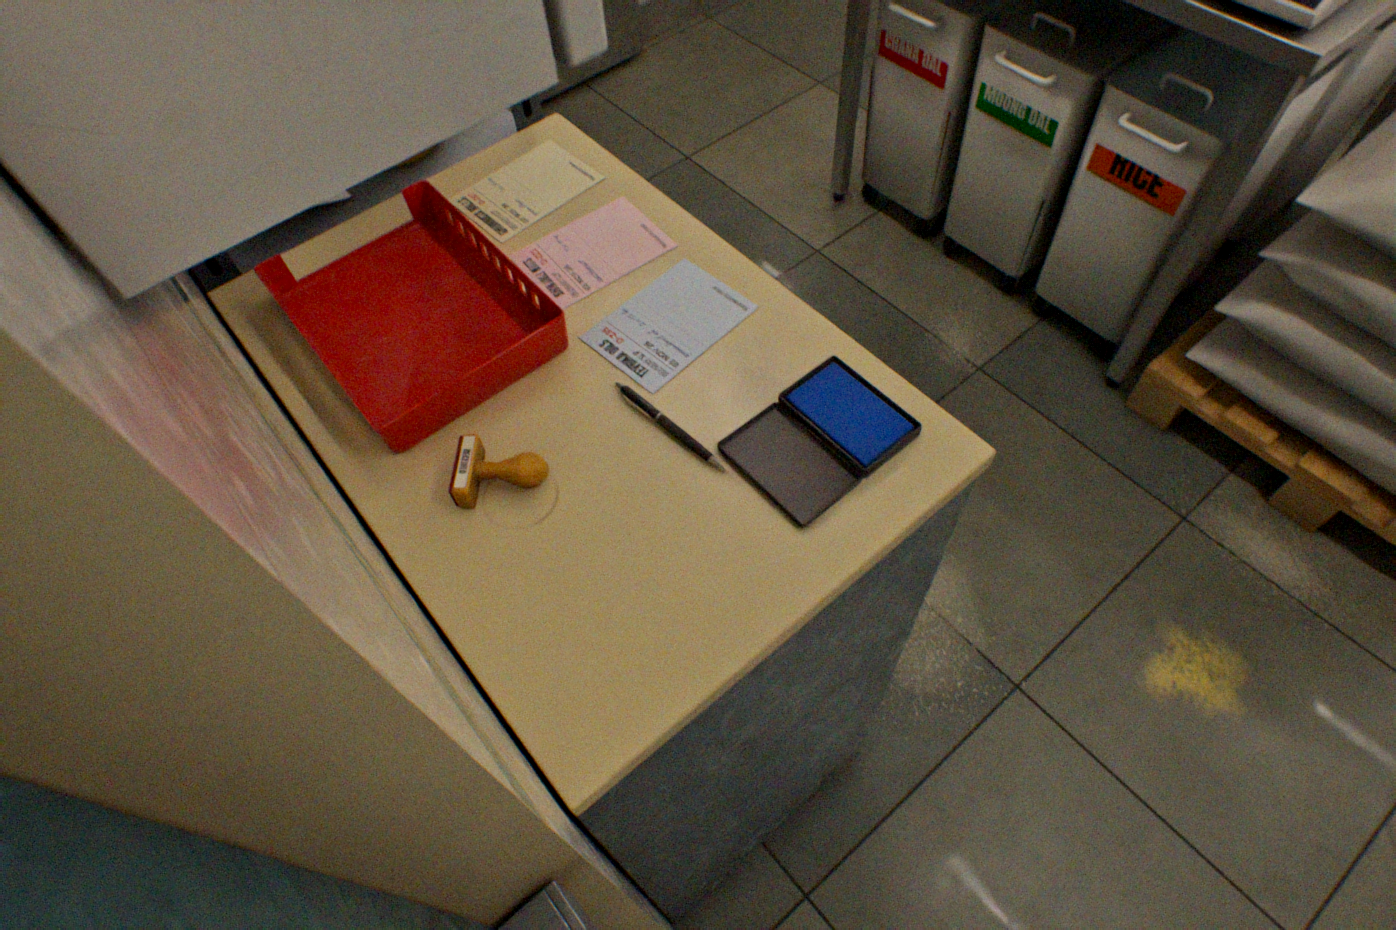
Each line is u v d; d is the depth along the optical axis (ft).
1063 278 6.390
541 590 2.236
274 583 0.510
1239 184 4.875
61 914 0.424
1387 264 4.654
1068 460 6.124
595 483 2.415
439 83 0.731
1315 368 5.119
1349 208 4.492
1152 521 5.816
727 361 2.643
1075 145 5.786
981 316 6.936
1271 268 5.474
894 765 5.002
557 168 3.208
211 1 0.582
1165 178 5.260
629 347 2.688
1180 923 4.480
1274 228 7.344
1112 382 6.436
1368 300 4.666
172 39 0.581
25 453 0.358
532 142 3.314
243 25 0.604
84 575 0.417
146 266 0.666
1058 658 5.313
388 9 0.663
